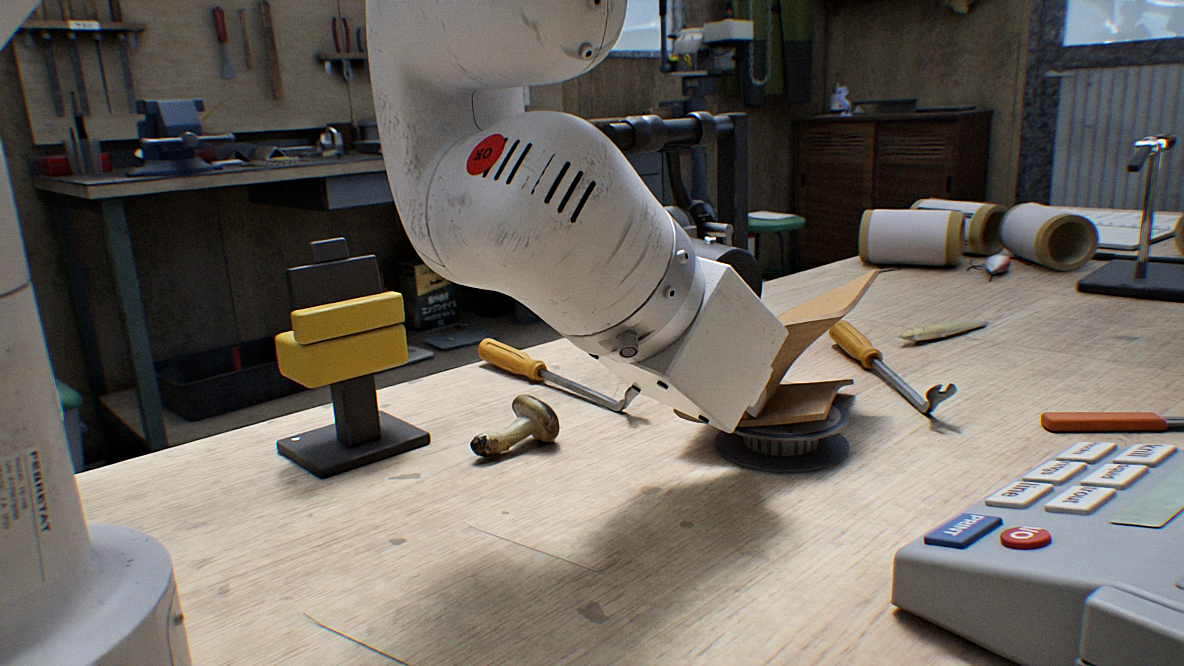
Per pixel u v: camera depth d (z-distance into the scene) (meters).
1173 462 0.385
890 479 0.482
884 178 4.192
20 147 2.271
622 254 0.353
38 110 2.248
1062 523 0.342
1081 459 0.408
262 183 2.503
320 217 2.863
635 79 3.716
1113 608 0.269
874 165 4.212
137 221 2.491
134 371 1.973
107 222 1.873
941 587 0.335
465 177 0.346
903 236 1.026
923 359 0.693
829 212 4.443
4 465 0.227
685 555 0.413
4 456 0.227
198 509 0.491
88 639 0.241
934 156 3.978
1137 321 0.768
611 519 0.453
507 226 0.330
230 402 2.249
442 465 0.534
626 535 0.435
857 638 0.344
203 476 0.537
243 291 2.732
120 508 0.497
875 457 0.512
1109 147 3.754
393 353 0.550
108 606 0.256
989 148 4.077
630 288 0.364
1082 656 0.280
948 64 4.139
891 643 0.339
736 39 3.228
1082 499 0.354
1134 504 0.344
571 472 0.514
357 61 2.813
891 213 1.046
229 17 2.526
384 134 0.382
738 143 0.768
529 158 0.331
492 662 0.341
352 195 2.248
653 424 0.584
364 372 0.539
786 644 0.342
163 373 2.385
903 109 4.084
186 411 2.185
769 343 0.440
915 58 4.255
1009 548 0.328
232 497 0.504
